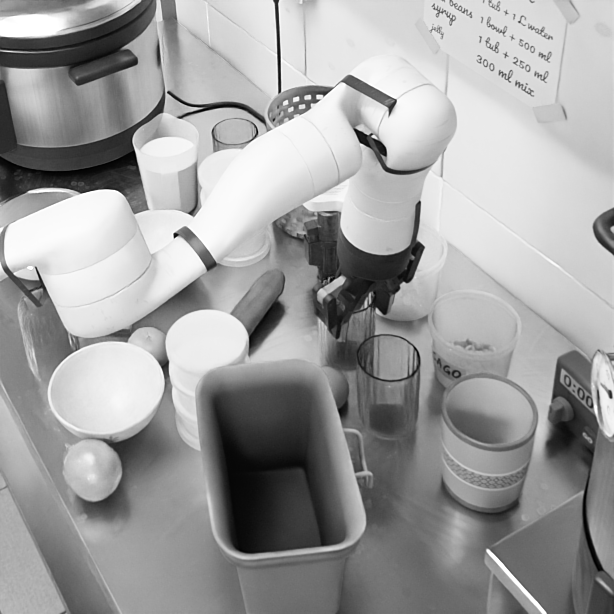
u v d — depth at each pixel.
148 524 1.072
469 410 1.069
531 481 1.063
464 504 1.044
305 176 0.893
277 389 1.055
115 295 0.839
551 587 0.842
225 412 1.066
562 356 1.088
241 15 1.718
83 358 1.207
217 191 0.906
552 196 1.163
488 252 1.309
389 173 0.952
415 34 1.298
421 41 1.291
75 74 1.458
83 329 0.853
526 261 1.245
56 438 1.177
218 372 1.053
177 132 1.653
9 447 1.970
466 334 1.236
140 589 1.013
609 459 0.700
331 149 0.900
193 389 1.213
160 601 1.000
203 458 0.966
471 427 1.081
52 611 1.864
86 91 1.505
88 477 1.066
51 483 1.132
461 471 1.017
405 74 0.936
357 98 0.948
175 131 1.656
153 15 1.558
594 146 1.078
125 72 1.526
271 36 1.647
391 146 0.925
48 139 1.545
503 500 1.024
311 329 1.271
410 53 1.321
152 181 1.447
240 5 1.710
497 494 1.016
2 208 1.442
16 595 1.898
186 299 1.338
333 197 1.073
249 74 1.764
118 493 1.107
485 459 0.988
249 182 0.889
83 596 1.701
